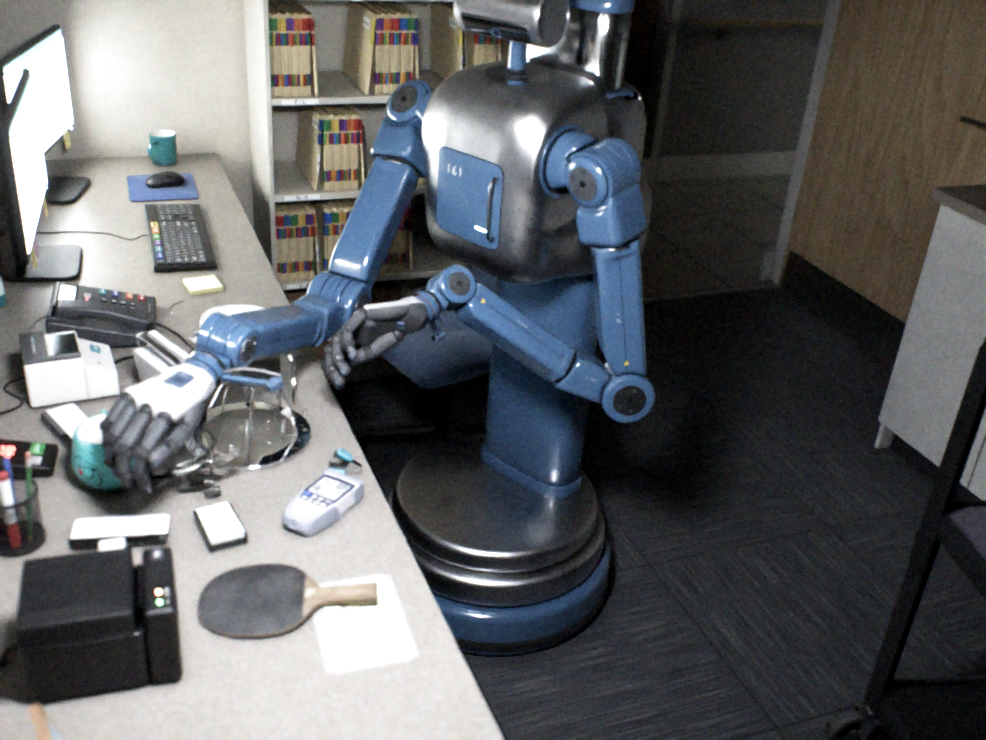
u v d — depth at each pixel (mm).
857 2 3894
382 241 2184
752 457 3364
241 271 2582
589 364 2122
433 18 3390
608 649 2547
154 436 1574
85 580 1360
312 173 3275
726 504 3123
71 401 1983
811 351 4076
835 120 4083
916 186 3724
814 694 2462
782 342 4129
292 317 1921
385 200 2190
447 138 2109
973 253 2966
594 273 2083
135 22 3127
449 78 2119
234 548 1646
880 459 3407
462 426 3213
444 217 2188
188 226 2765
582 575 2524
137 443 1582
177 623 1351
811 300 4347
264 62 2995
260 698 1379
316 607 1522
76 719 1327
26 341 1979
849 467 3351
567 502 2597
